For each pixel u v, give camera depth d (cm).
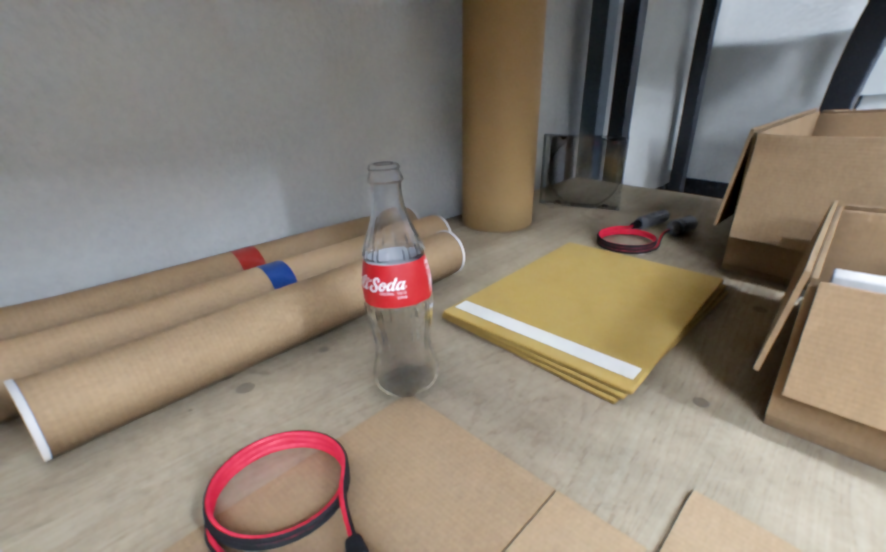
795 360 30.0
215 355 35.5
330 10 58.3
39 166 42.9
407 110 71.2
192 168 51.5
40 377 30.2
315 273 47.9
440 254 52.5
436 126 76.5
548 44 92.9
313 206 63.7
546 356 38.9
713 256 62.6
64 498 28.6
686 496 27.9
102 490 28.8
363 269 33.3
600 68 97.5
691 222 69.7
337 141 63.8
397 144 71.5
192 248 53.8
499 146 67.0
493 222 71.6
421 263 33.2
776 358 41.0
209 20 49.1
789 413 32.3
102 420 31.0
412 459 30.1
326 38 58.9
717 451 31.2
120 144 46.3
